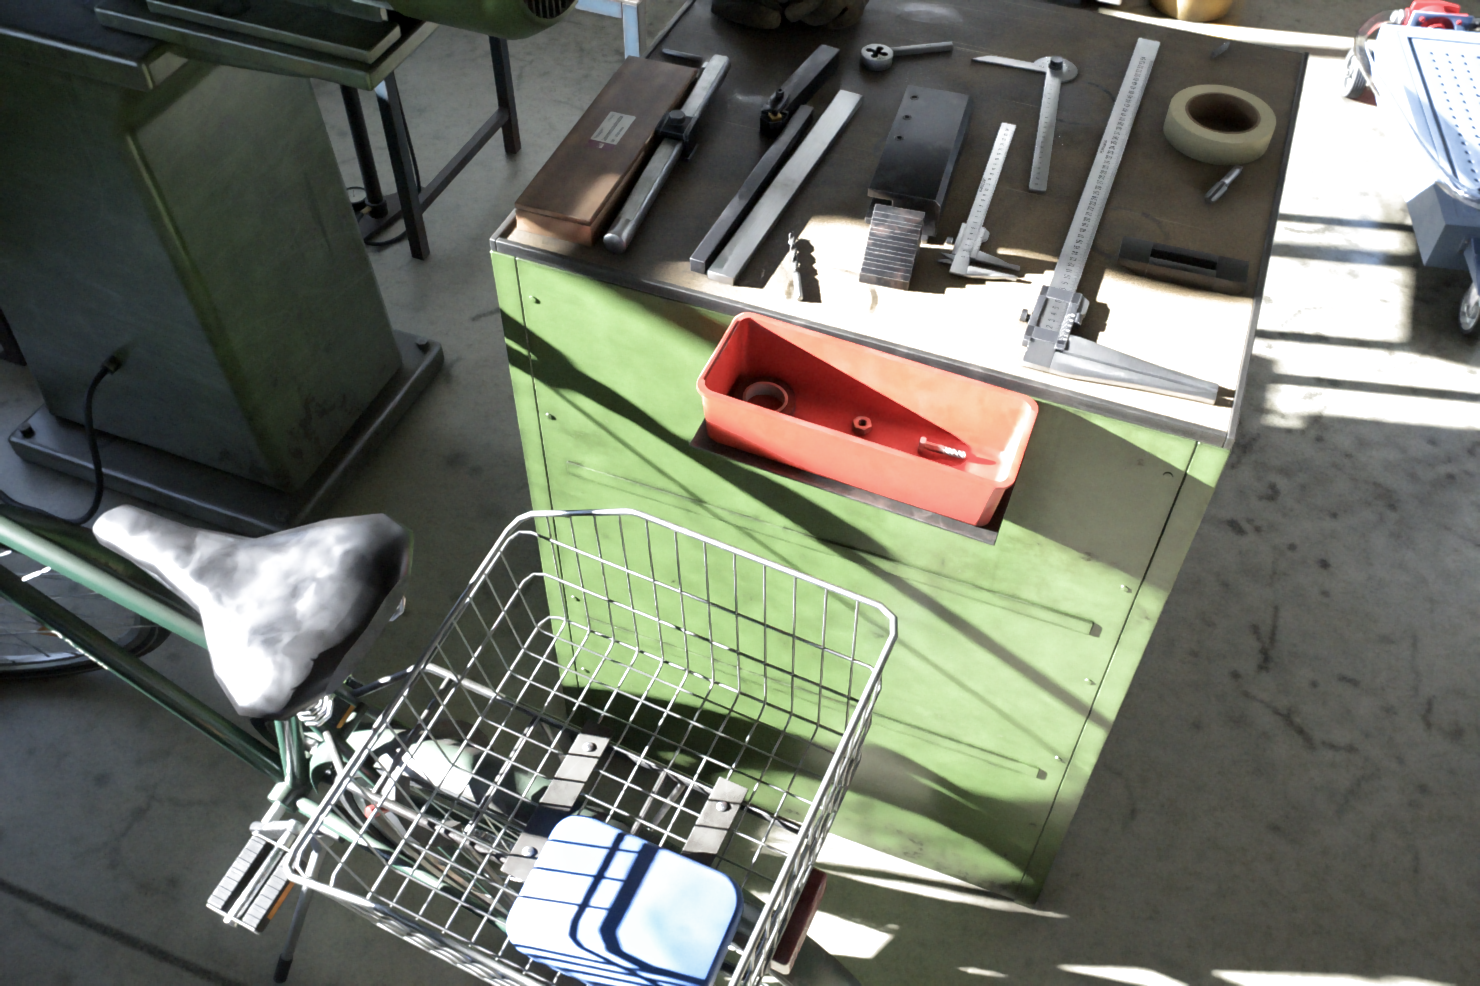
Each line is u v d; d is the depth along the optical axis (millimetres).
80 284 2098
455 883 1764
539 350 1432
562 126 3222
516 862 1173
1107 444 1225
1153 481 1237
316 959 1857
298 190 2167
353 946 1870
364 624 1060
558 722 1251
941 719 1653
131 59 1661
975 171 1432
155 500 2381
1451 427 2583
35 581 2287
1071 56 1590
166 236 1932
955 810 1799
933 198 1316
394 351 2538
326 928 1886
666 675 1828
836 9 1581
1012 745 1636
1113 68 1573
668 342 1347
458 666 2183
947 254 1328
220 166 1987
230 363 2118
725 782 1206
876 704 1684
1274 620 2269
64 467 2422
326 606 1066
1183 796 2044
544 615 2254
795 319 1263
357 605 1063
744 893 1252
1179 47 1607
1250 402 2621
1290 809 2032
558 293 1356
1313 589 2315
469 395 2603
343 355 2387
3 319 2569
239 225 2055
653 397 1417
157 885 1925
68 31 1699
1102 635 1423
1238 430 2570
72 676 2160
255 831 1678
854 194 1401
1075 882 1949
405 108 3264
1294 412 2605
